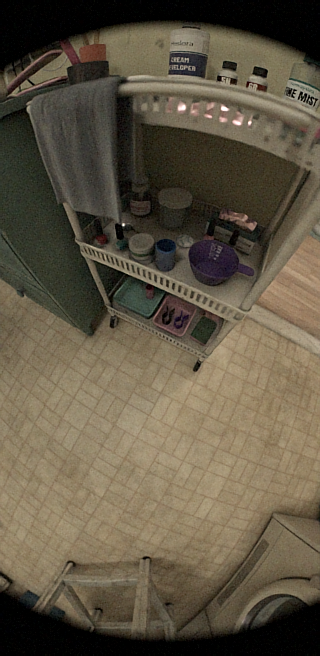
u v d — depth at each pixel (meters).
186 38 0.089
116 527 0.530
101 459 0.643
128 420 0.709
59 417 0.693
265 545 0.442
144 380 0.773
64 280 0.498
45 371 0.761
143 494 0.597
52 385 0.741
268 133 0.151
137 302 0.750
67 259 0.468
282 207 0.365
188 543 0.510
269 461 0.653
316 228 1.210
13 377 0.737
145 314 0.679
